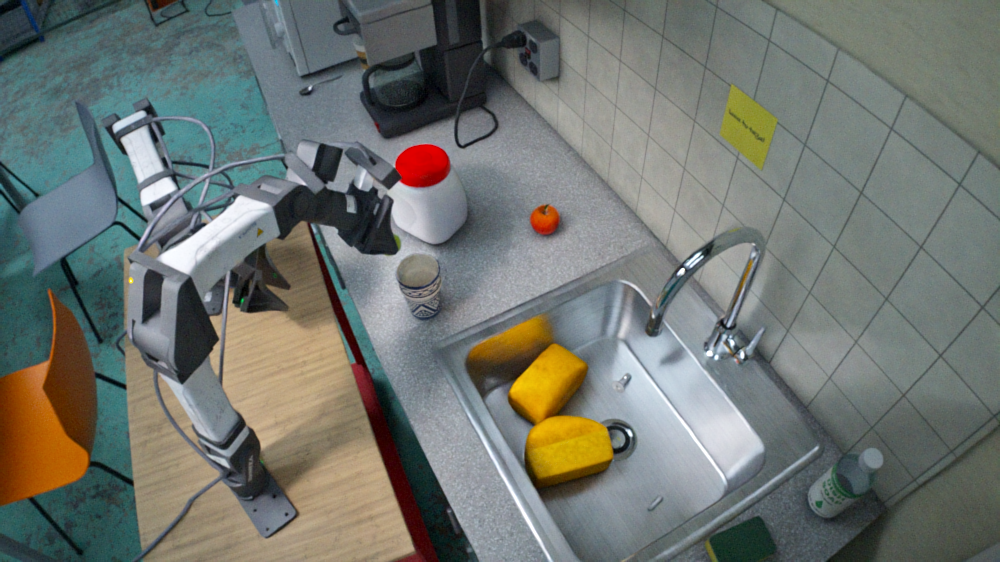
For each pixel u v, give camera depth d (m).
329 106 1.637
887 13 0.580
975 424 0.649
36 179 3.055
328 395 1.069
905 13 0.558
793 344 0.971
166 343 0.668
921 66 0.568
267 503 0.934
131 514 1.831
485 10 1.576
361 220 0.955
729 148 0.939
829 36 0.672
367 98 1.466
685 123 1.019
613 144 1.275
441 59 1.447
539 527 0.906
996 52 0.476
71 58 3.992
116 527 1.800
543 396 1.131
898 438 0.796
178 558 0.883
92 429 1.462
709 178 1.020
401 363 1.113
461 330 1.151
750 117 0.863
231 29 3.915
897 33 0.579
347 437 1.016
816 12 0.674
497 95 1.613
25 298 2.479
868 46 0.625
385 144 1.511
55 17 4.611
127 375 1.113
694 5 0.868
